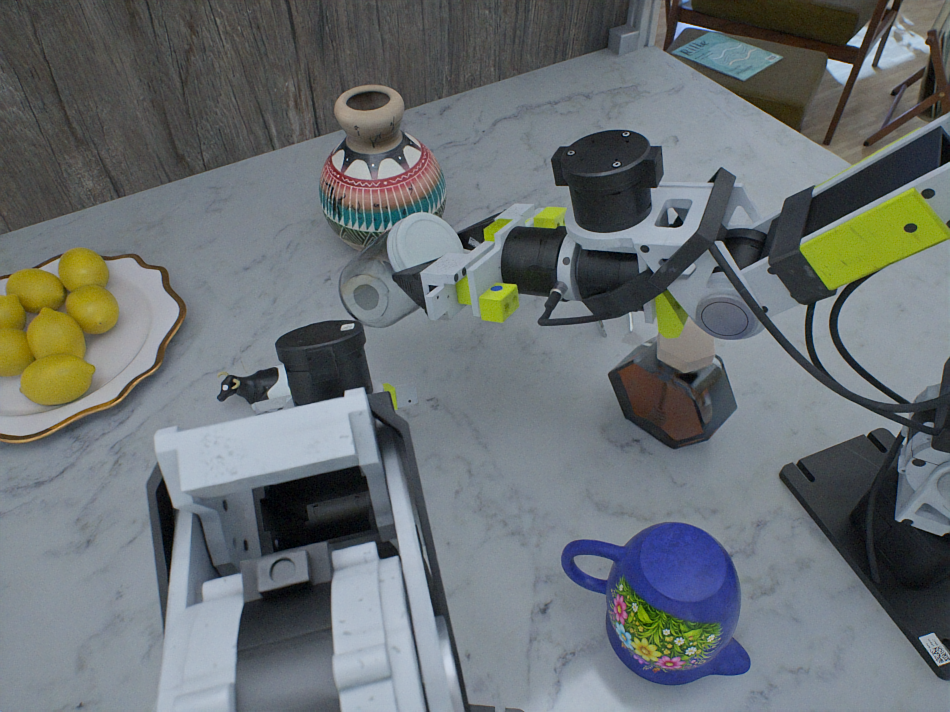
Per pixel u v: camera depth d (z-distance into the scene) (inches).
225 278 35.16
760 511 25.78
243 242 37.00
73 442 28.77
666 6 117.08
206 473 8.04
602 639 22.91
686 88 46.23
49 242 37.49
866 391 29.28
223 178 40.96
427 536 8.98
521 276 22.33
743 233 19.73
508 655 22.66
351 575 7.87
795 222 17.87
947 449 18.80
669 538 20.04
